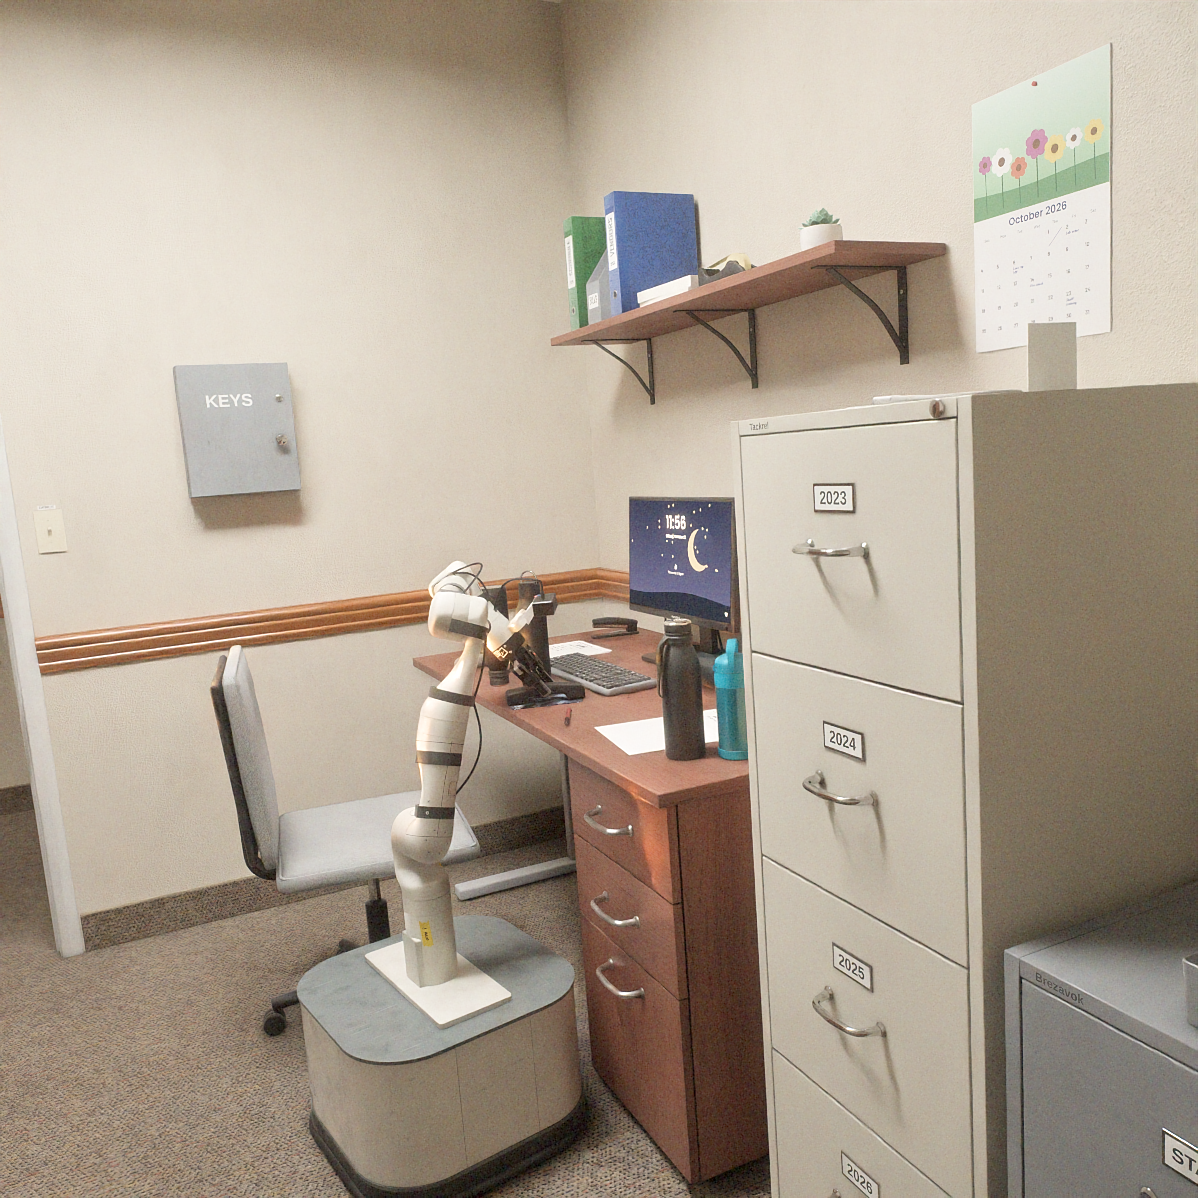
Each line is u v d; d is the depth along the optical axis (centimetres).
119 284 278.3
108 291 277.3
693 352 277.0
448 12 308.3
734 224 252.3
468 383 322.3
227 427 284.9
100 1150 202.7
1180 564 124.8
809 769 143.2
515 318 326.8
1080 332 167.5
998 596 112.5
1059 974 108.0
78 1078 228.2
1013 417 110.8
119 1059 234.7
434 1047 176.5
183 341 286.4
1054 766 118.9
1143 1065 99.2
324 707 313.3
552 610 224.1
